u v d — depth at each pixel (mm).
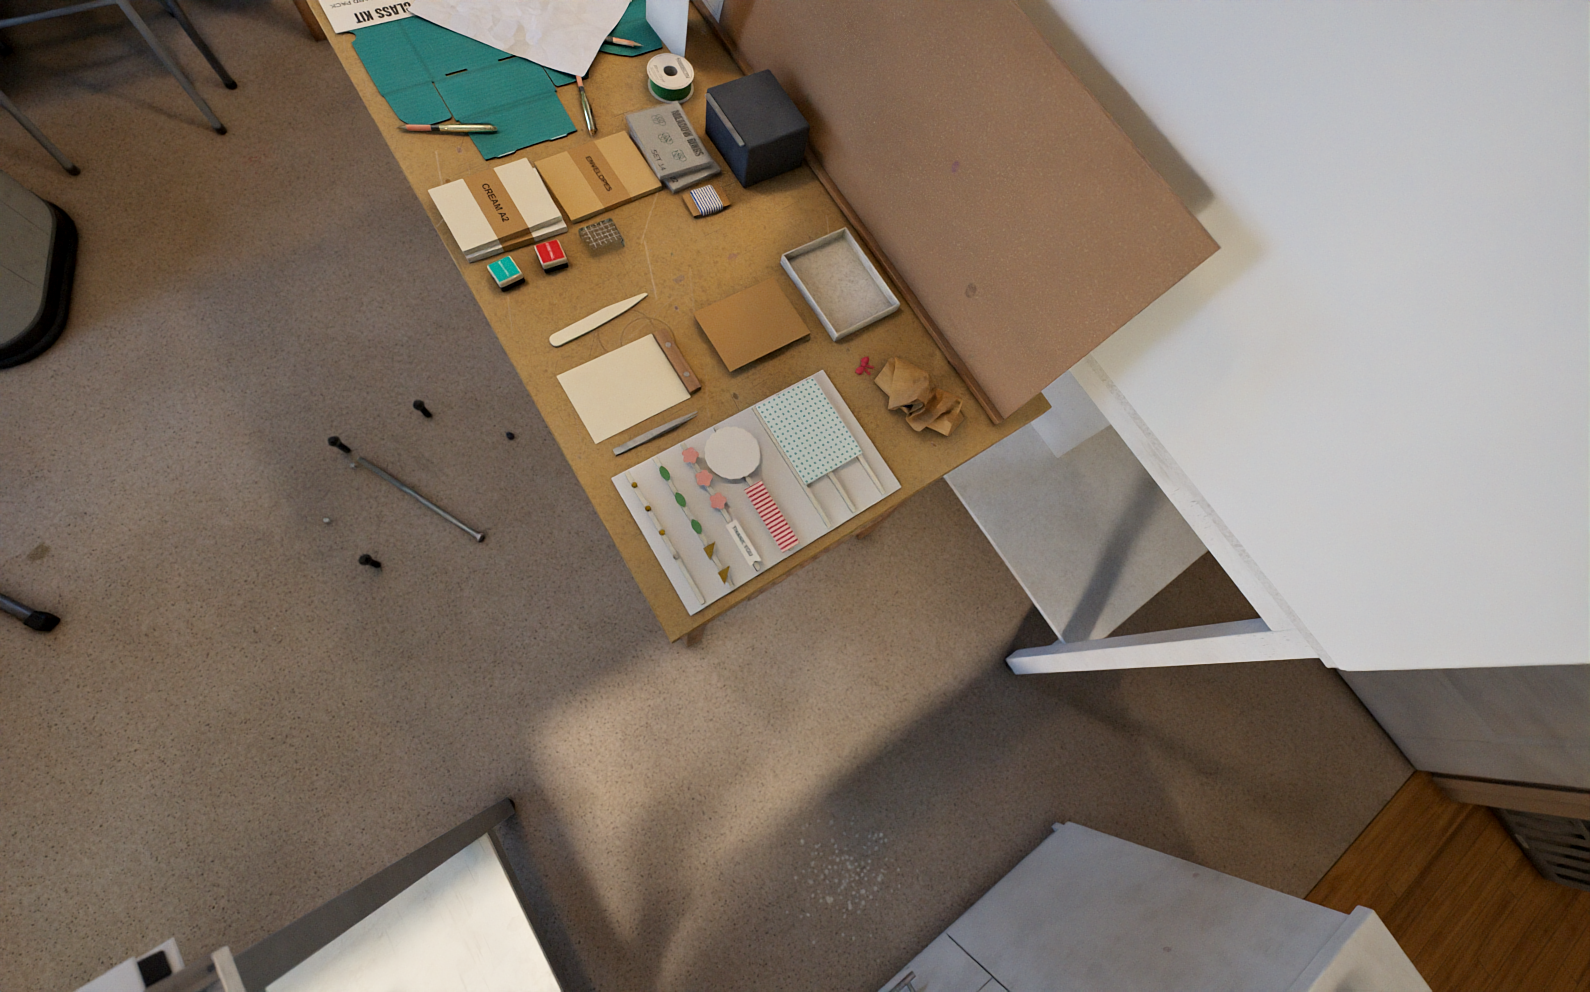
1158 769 1604
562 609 1474
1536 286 487
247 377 1509
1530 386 518
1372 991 782
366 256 1652
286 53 1794
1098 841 1316
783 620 1555
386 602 1415
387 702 1357
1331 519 711
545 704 1408
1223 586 1797
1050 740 1579
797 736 1479
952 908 1426
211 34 1771
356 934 1047
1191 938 955
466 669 1402
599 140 907
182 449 1437
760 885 1374
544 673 1427
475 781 1341
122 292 1519
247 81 1746
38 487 1365
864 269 925
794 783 1448
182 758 1266
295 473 1463
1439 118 486
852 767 1480
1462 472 586
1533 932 1646
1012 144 712
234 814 1254
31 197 1443
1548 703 1373
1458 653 668
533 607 1465
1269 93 567
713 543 754
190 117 1685
